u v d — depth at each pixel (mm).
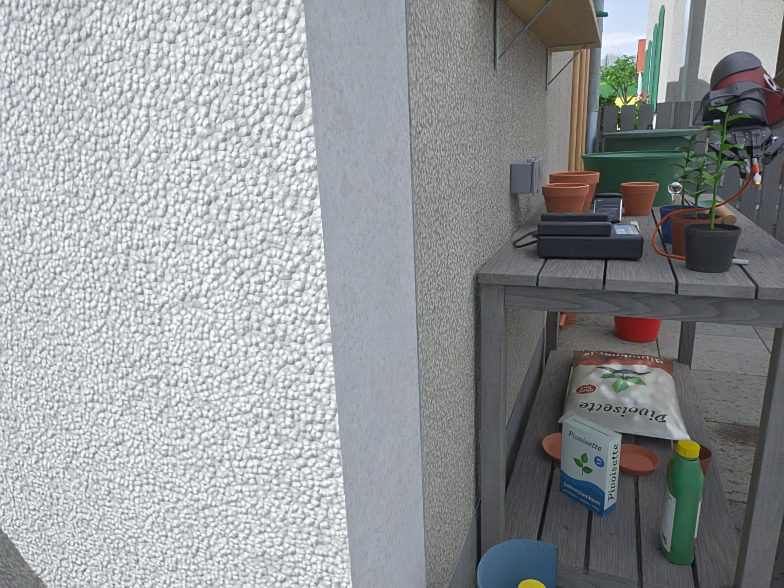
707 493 1359
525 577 912
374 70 582
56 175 612
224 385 603
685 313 937
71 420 730
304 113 474
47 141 602
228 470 639
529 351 1931
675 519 1122
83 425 723
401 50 649
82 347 679
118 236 601
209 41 490
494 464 1160
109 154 573
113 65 538
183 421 645
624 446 1542
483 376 1112
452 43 838
